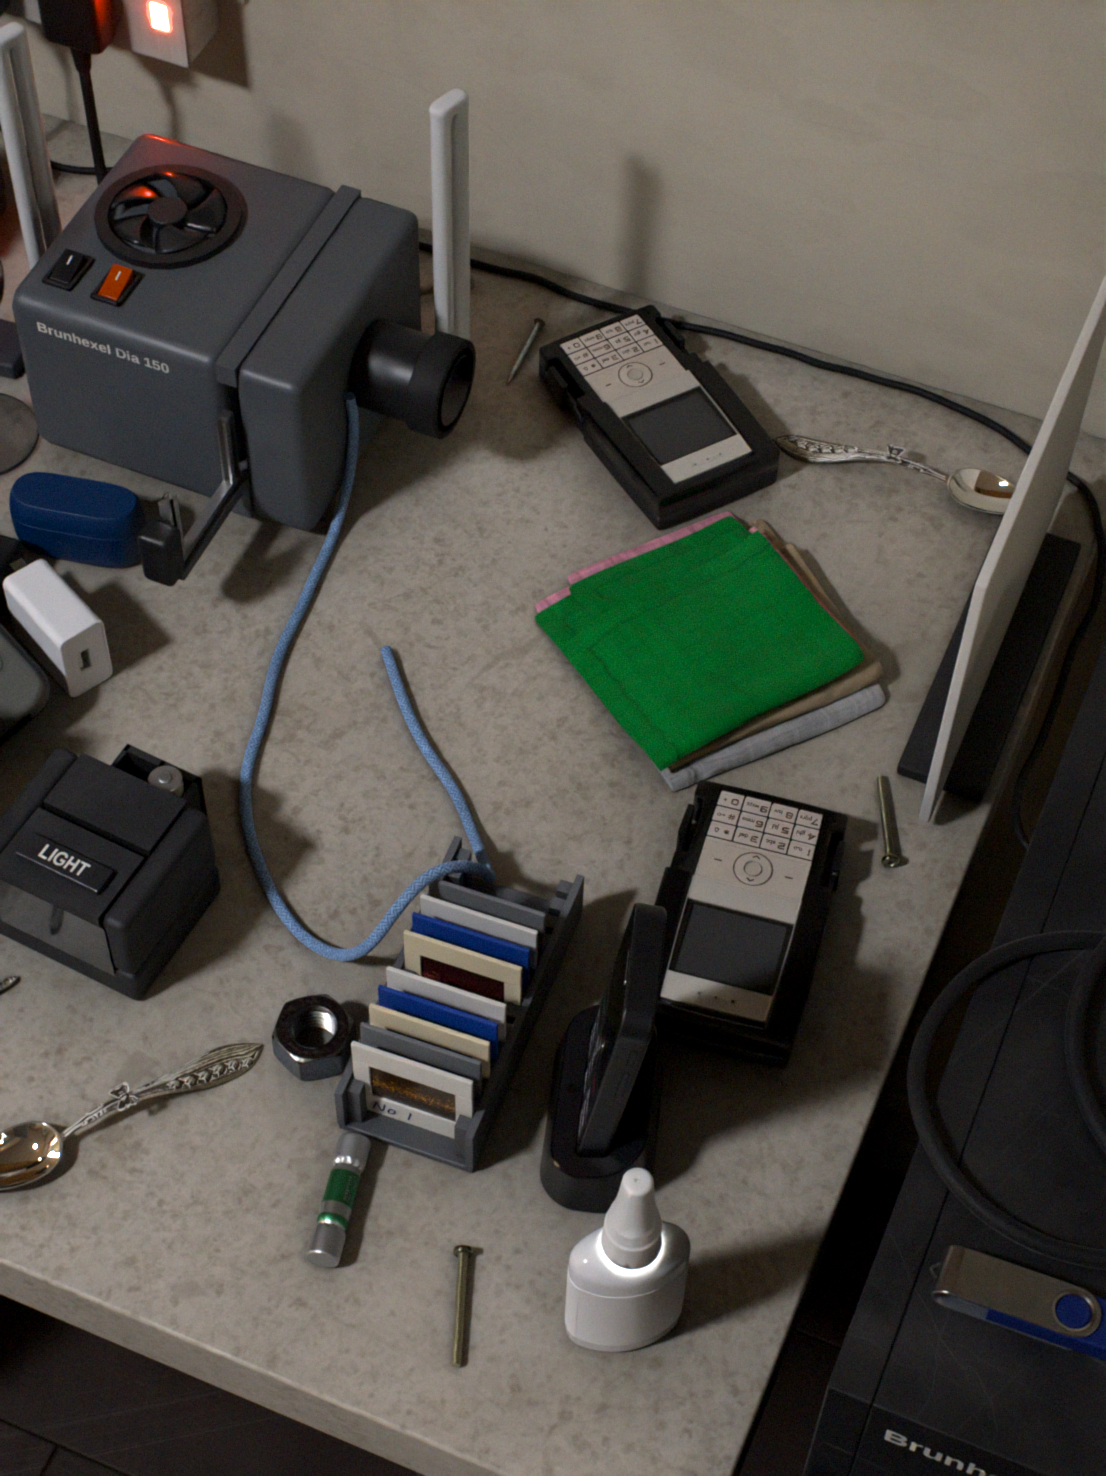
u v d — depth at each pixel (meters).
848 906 1.068
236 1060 1.017
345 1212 0.967
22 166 1.168
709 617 1.139
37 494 1.153
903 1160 1.835
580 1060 0.995
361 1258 0.967
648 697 1.116
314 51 1.254
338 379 1.139
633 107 1.199
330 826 1.088
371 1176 0.988
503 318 1.277
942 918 1.065
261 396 1.111
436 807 1.095
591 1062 0.975
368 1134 0.995
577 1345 0.948
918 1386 0.794
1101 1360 0.801
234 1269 0.964
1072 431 1.121
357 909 1.062
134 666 1.138
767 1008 1.013
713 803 1.075
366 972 1.044
